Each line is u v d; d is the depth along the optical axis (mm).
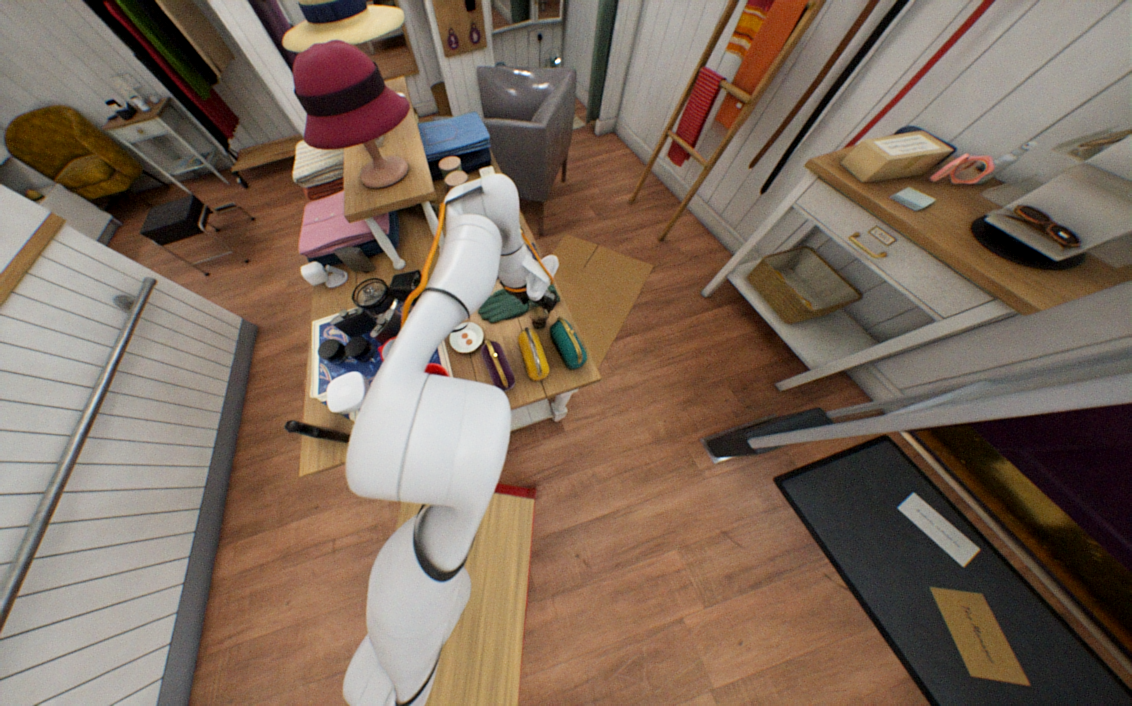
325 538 1264
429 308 235
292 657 1086
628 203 2093
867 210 888
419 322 225
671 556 1114
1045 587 975
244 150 2770
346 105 570
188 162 2669
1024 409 451
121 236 2565
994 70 809
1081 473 868
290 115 1844
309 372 788
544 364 655
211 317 1596
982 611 959
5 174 2156
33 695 774
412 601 227
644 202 2085
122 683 924
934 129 935
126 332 1137
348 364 788
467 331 794
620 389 1447
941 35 872
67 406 988
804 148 1281
